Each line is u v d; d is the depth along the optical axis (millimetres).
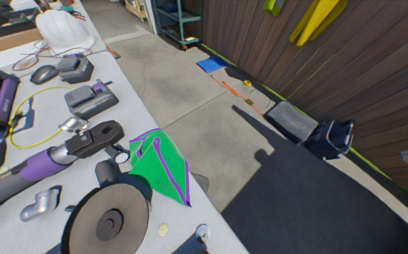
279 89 1435
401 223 800
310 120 1161
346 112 1018
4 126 255
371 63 747
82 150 224
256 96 1478
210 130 1139
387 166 955
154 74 1538
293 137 1093
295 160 1043
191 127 1138
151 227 197
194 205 223
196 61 1805
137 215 150
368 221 803
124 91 371
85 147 228
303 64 1091
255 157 1027
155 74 1540
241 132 1158
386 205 874
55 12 411
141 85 1400
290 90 1333
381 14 604
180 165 261
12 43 490
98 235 132
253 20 1217
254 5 1125
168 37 2210
